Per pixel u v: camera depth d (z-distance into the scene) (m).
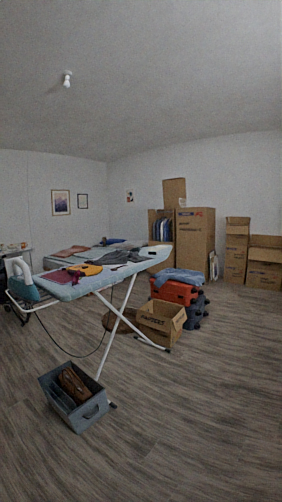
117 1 0.448
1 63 0.734
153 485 0.425
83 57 0.945
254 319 1.708
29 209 2.991
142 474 0.485
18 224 2.868
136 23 0.644
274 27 0.440
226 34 0.652
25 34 0.553
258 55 0.770
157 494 0.377
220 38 0.706
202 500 0.317
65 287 0.692
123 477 0.469
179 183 3.267
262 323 1.610
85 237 4.124
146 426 0.768
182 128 2.481
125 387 1.068
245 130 2.276
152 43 0.846
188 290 1.631
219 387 0.984
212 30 0.644
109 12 0.532
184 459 0.547
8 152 2.474
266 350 1.226
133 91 1.529
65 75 1.105
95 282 0.742
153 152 3.487
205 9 0.470
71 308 2.217
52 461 0.506
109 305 1.007
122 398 0.975
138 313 1.570
